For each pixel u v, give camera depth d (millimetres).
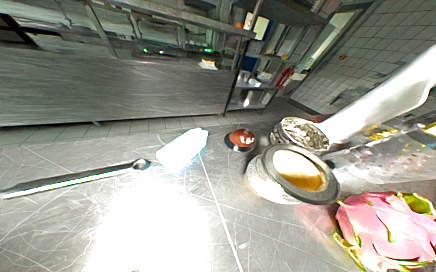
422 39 1374
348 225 143
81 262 104
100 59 780
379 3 1564
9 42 691
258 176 130
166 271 108
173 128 1474
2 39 665
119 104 1101
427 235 110
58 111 980
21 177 147
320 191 105
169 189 165
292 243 141
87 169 168
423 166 176
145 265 109
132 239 121
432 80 204
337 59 2073
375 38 1666
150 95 1124
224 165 214
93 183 155
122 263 108
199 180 183
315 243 144
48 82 798
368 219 131
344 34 1925
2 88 751
